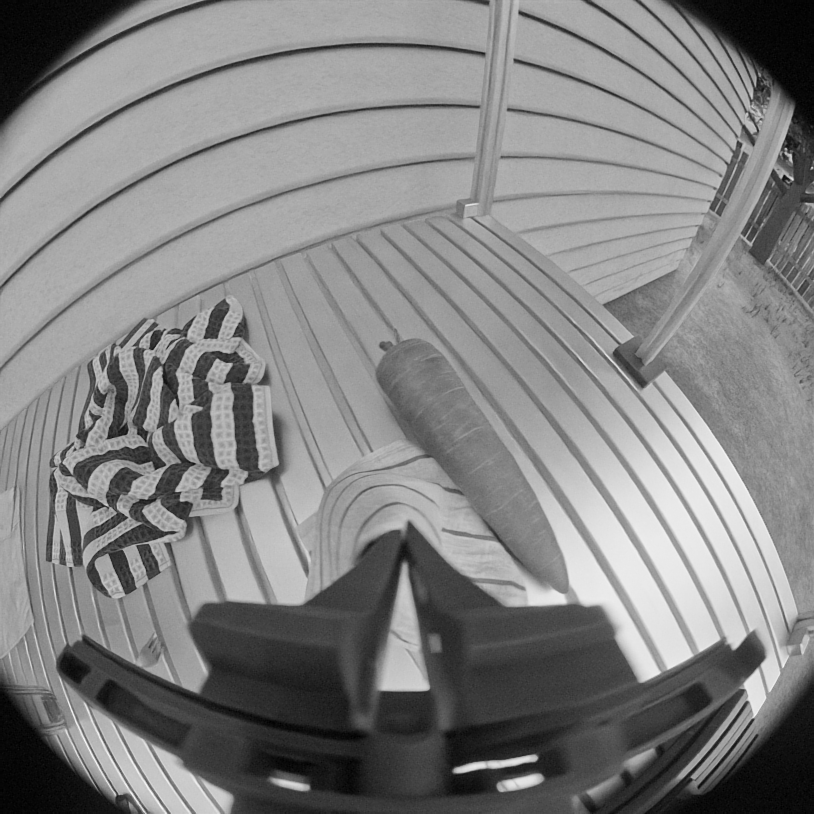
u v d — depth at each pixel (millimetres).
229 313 327
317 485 258
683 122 579
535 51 326
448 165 519
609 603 199
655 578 212
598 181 718
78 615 164
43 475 237
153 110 202
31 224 178
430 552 90
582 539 232
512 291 391
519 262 426
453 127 446
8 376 273
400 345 261
